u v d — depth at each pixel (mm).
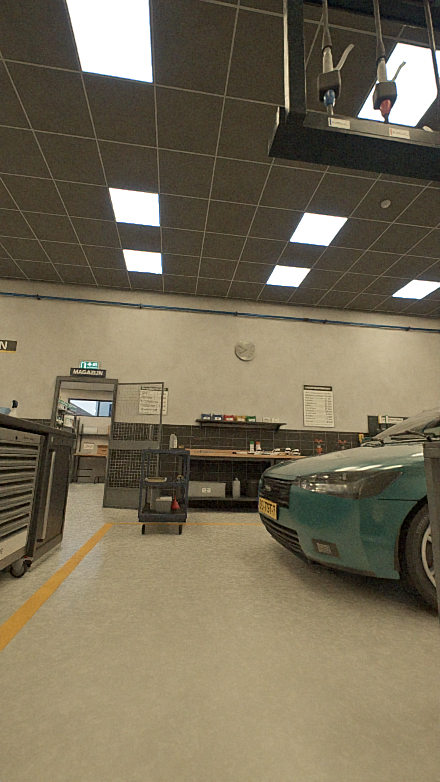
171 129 3248
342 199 4045
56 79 2846
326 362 6615
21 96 2989
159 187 3942
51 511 2712
